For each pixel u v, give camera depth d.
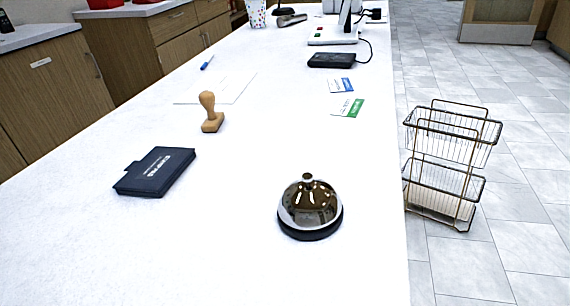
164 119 0.679
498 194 1.729
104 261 0.375
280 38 1.184
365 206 0.425
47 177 0.525
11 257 0.388
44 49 1.566
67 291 0.344
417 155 2.074
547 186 1.758
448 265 1.383
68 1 2.048
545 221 1.554
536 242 1.455
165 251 0.382
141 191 0.462
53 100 1.623
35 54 1.526
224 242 0.388
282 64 0.933
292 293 0.326
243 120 0.652
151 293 0.336
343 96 0.721
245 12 3.999
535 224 1.542
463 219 1.516
